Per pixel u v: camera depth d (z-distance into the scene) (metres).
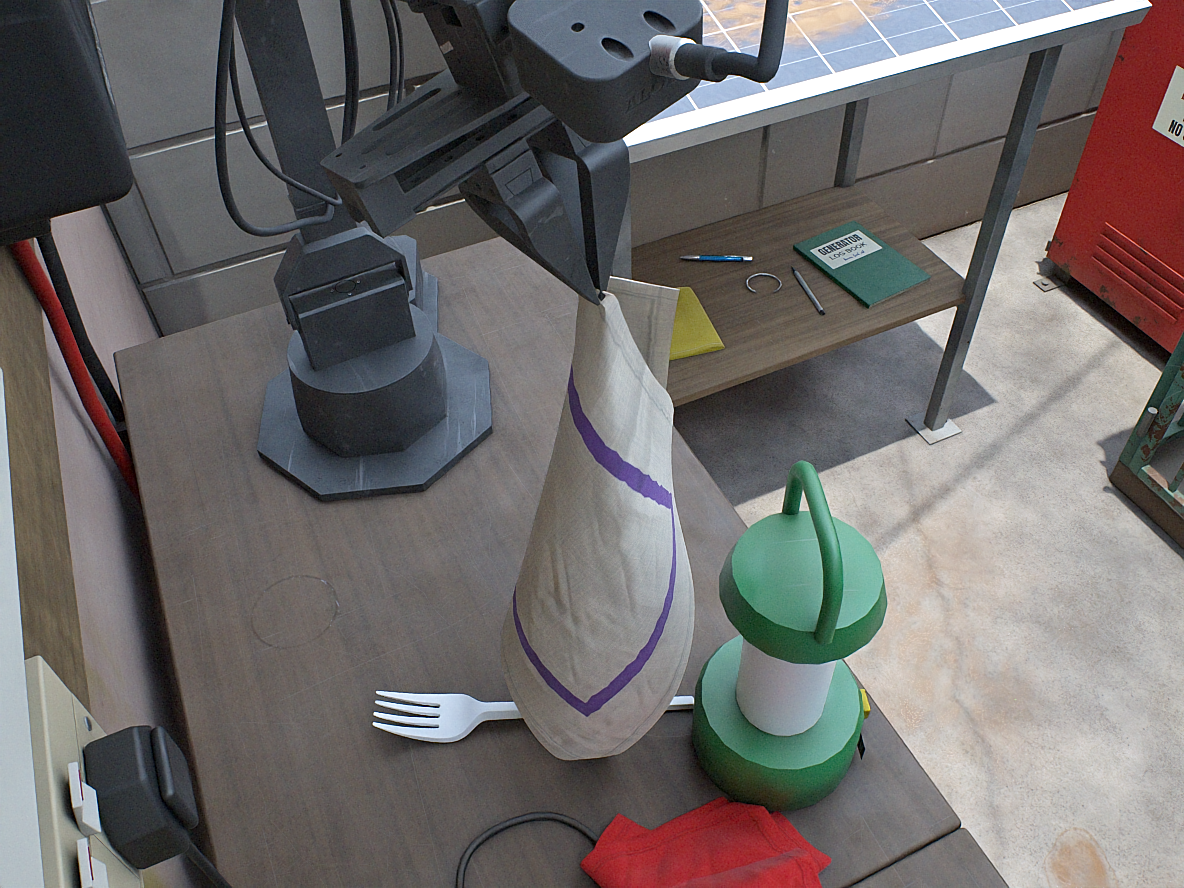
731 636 0.735
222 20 0.515
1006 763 1.541
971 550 1.819
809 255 1.860
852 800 0.647
